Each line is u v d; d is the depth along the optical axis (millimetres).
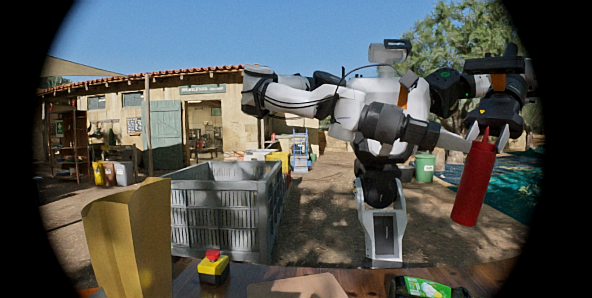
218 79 6527
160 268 337
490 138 11117
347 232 2449
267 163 2854
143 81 6761
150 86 6750
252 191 1731
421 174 4604
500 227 2230
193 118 12613
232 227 1764
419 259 1839
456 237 2156
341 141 11941
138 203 287
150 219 317
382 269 645
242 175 2891
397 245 743
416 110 677
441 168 5659
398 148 730
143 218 299
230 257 1750
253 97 567
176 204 1789
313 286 582
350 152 10966
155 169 6667
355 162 1001
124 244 229
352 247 2129
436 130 407
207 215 1774
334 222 2739
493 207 2846
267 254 1728
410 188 4165
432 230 2373
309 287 578
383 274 620
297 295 547
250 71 568
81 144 4999
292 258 1963
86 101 7033
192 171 2459
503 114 392
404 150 737
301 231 2513
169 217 367
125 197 333
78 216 2761
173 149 6663
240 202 1744
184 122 6716
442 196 3569
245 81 584
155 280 317
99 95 7011
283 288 576
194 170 2505
